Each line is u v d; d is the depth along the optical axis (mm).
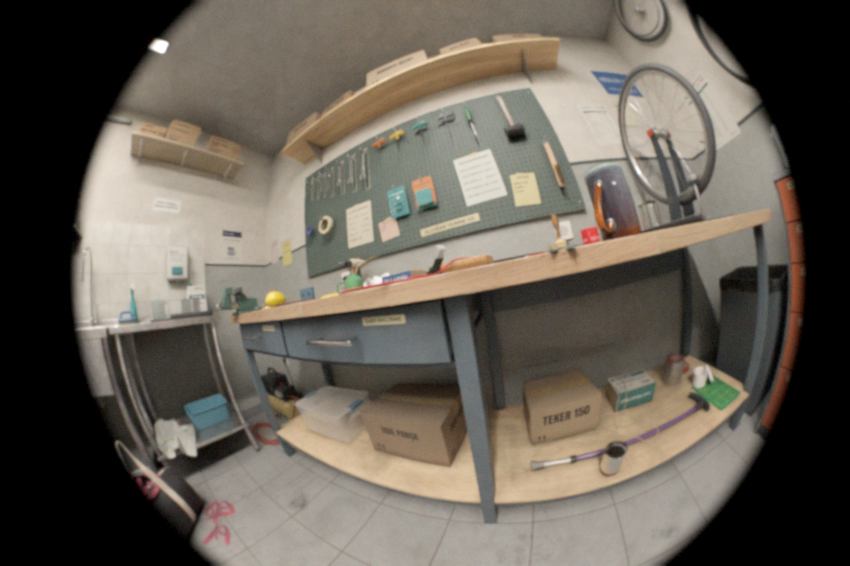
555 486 334
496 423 762
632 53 430
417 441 584
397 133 1037
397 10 569
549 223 866
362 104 1008
